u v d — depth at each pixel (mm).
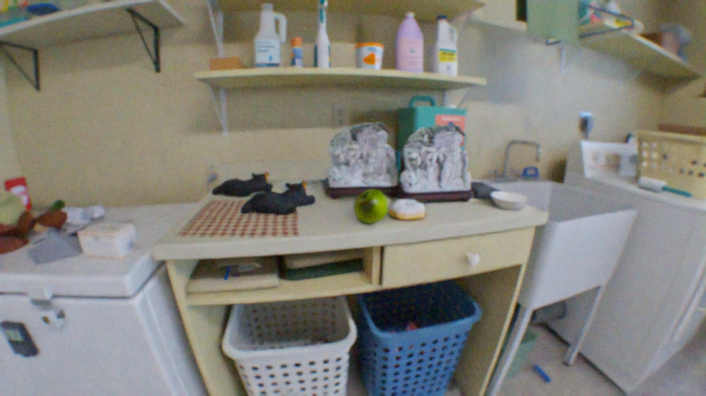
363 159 805
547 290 770
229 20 900
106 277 453
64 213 680
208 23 888
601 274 829
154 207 899
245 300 590
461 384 1012
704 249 562
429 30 1035
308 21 952
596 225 723
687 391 674
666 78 1363
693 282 591
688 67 1029
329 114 1064
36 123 836
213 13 881
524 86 1178
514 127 1226
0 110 748
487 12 1049
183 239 524
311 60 995
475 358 931
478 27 1062
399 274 620
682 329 642
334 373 792
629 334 815
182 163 1010
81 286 443
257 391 767
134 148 957
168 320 605
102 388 522
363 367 1064
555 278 758
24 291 420
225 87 958
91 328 475
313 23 957
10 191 683
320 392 814
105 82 866
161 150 981
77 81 837
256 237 539
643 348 744
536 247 745
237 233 558
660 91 1391
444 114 929
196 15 871
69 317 459
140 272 511
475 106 1161
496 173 1200
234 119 1004
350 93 1055
